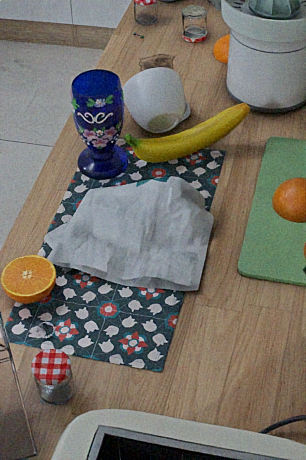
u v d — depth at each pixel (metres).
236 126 1.226
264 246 1.101
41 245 1.124
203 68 1.412
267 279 1.067
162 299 1.050
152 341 1.003
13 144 2.613
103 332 1.015
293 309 1.034
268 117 1.311
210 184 1.201
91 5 2.835
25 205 1.181
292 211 1.125
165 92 1.230
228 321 1.024
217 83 1.380
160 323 1.023
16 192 2.452
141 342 1.003
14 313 1.039
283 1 1.207
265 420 0.920
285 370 0.968
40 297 1.028
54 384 0.906
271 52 1.226
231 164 1.232
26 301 1.027
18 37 3.034
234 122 1.215
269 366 0.973
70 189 1.201
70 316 1.034
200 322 1.024
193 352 0.992
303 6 1.259
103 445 0.701
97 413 0.716
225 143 1.267
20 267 1.052
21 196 2.439
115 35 1.496
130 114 1.324
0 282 1.078
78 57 2.955
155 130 1.269
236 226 1.140
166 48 1.460
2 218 2.375
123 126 1.303
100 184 1.206
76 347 0.999
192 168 1.226
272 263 1.079
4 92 2.817
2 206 2.411
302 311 1.031
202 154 1.248
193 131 1.222
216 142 1.269
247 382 0.958
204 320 1.026
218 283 1.068
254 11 1.226
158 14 1.546
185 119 1.311
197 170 1.223
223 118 1.214
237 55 1.269
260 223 1.132
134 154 1.252
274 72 1.251
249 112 1.321
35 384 0.963
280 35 1.186
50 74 2.884
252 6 1.235
